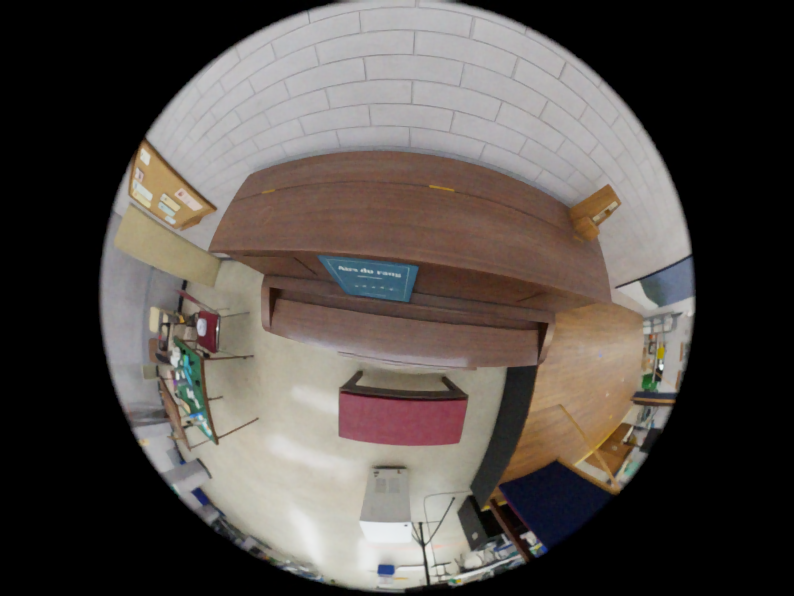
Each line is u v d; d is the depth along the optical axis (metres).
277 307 0.673
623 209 0.179
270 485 0.849
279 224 0.319
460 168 0.358
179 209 0.400
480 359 0.625
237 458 0.906
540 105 0.115
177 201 0.325
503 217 0.322
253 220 0.328
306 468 1.033
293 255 0.385
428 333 0.652
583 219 0.282
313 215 0.321
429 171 0.351
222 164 0.301
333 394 1.272
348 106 0.240
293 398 1.245
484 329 0.653
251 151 0.309
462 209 0.323
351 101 0.225
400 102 0.232
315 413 1.220
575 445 0.634
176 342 0.626
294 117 0.240
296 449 1.096
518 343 0.635
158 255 0.482
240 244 0.312
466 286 0.457
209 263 1.364
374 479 0.875
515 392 1.085
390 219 0.315
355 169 0.354
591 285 0.287
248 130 0.219
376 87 0.188
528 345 0.631
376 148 0.388
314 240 0.306
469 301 0.600
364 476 1.049
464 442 1.148
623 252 0.347
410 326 0.658
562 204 0.353
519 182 0.359
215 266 1.487
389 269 0.376
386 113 0.267
